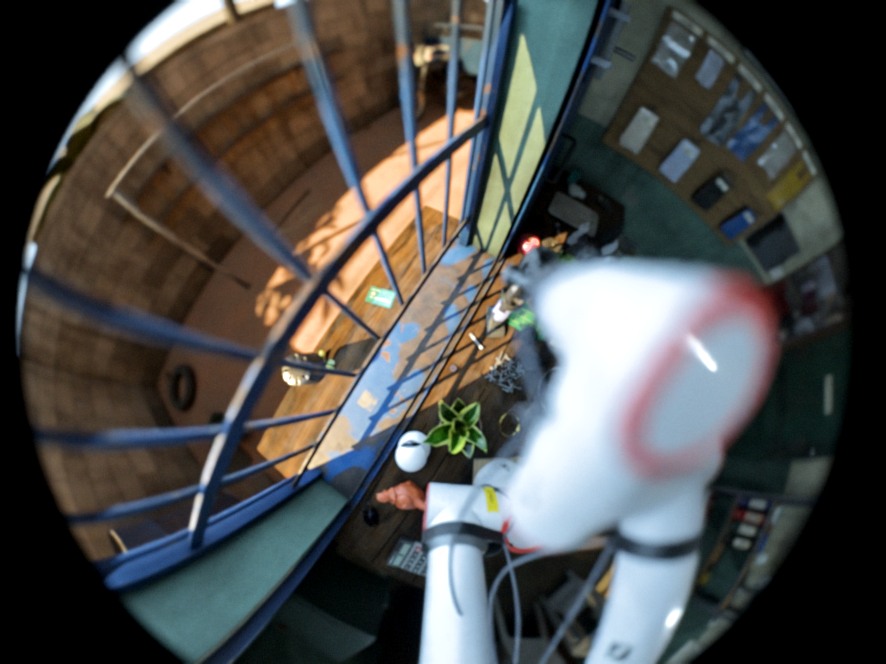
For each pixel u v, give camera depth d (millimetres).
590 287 96
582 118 680
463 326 624
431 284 663
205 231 1483
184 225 1234
